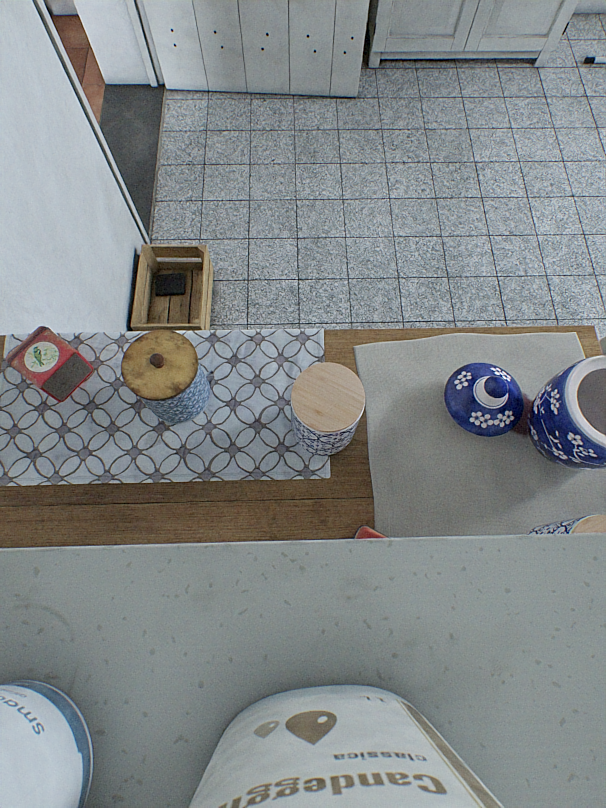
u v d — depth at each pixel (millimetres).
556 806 238
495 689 255
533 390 811
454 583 273
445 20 2098
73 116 1273
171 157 2101
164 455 764
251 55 2070
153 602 268
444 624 266
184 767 241
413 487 751
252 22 1945
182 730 247
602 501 748
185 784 239
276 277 1893
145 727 247
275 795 131
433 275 1906
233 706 251
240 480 752
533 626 266
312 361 824
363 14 1899
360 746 160
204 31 1985
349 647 261
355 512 737
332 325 1822
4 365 814
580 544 282
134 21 1983
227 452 767
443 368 823
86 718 248
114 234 1552
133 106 2204
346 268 1913
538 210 2027
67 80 1244
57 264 1168
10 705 210
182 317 1812
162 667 257
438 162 2113
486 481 756
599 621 267
